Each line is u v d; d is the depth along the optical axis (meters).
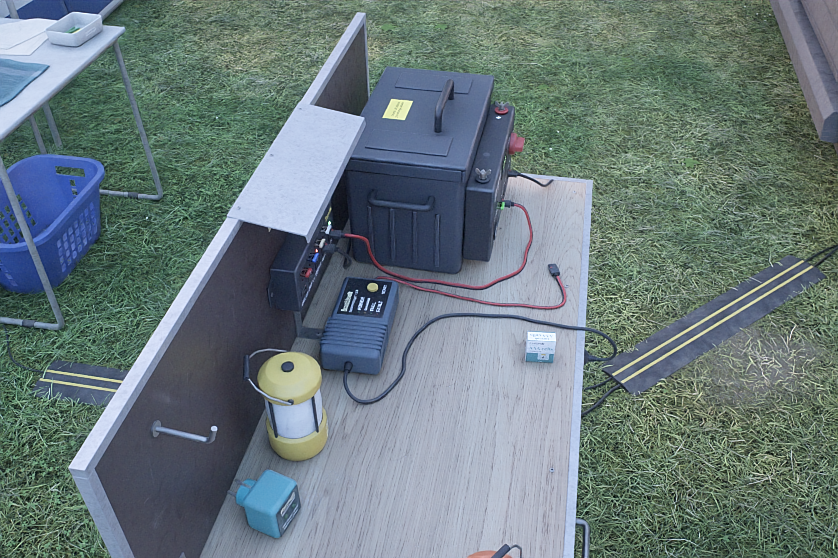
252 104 3.476
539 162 3.080
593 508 1.909
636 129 3.277
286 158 1.123
